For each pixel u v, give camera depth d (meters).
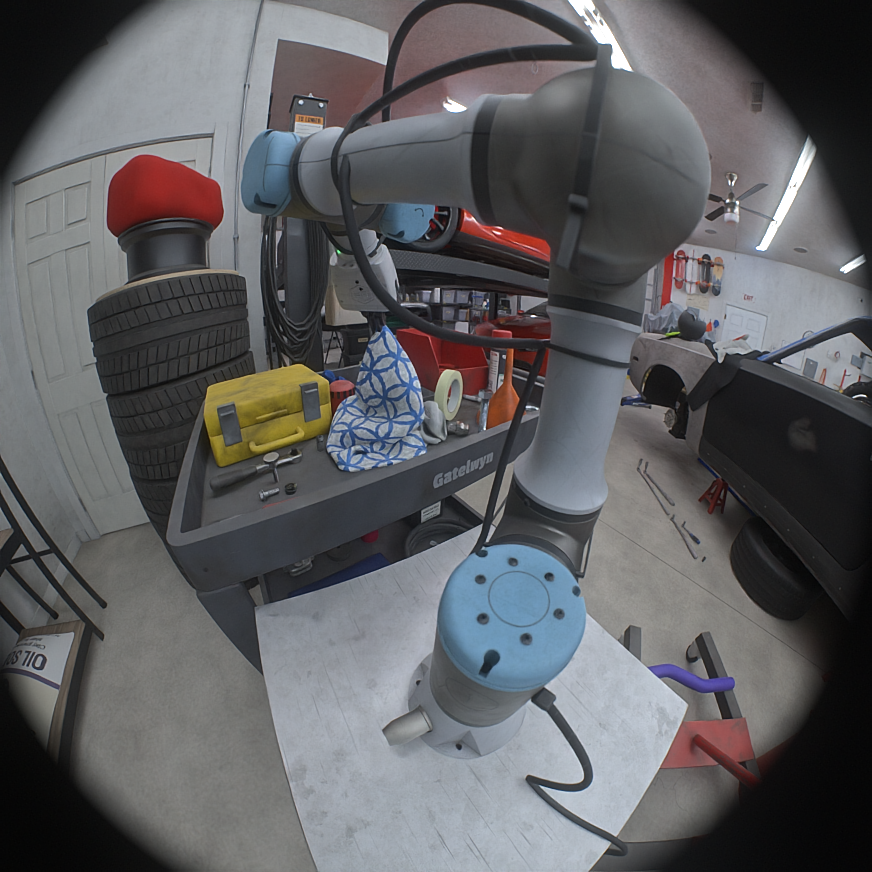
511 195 0.080
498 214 0.093
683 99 0.676
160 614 0.743
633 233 0.056
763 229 1.377
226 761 0.377
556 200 0.065
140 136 0.508
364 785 0.134
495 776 0.139
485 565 0.154
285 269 1.079
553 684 0.216
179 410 0.658
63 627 0.380
